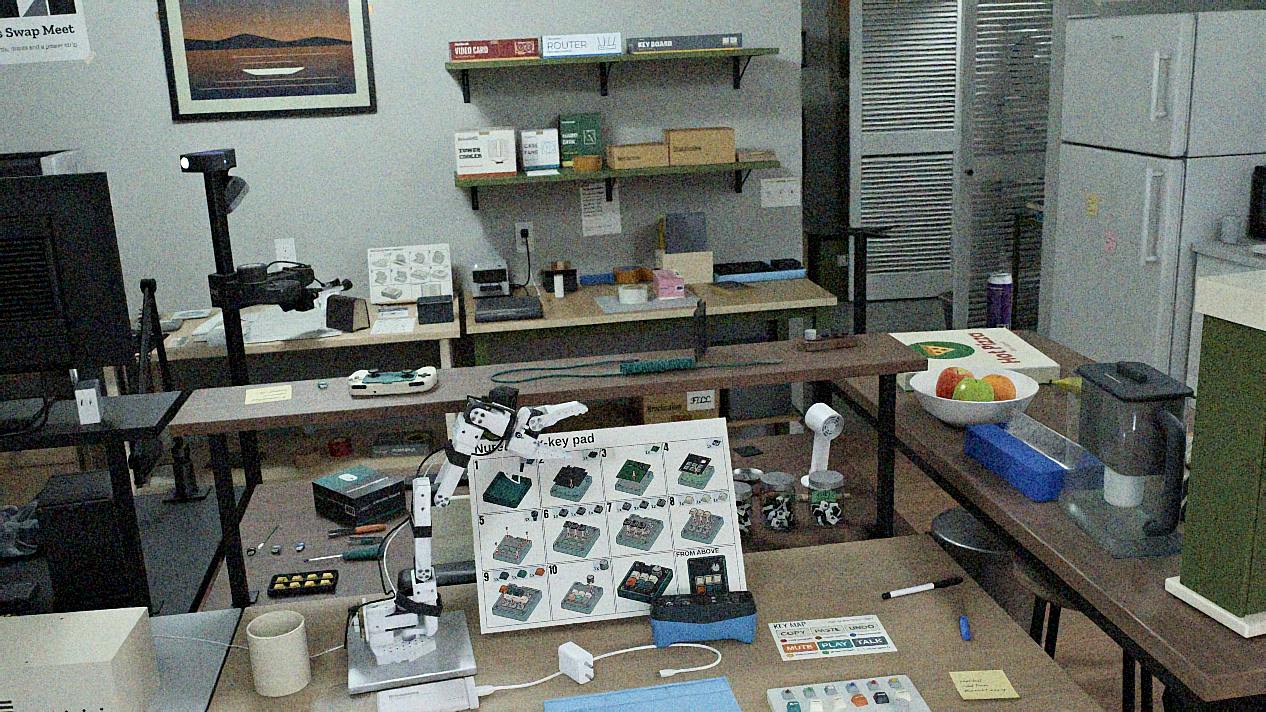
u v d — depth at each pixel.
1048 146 4.720
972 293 5.635
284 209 4.215
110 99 4.029
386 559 2.080
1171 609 1.457
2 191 1.795
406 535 2.180
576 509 1.786
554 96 4.262
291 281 3.347
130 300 4.211
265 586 1.994
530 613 1.746
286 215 4.221
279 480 3.909
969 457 2.009
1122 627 1.472
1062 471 1.802
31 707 1.487
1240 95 3.821
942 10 6.760
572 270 4.265
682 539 1.796
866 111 6.908
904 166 7.012
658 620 1.675
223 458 1.837
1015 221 5.481
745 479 2.373
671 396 4.251
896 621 1.739
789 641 1.695
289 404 1.887
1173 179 3.859
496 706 1.562
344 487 2.272
